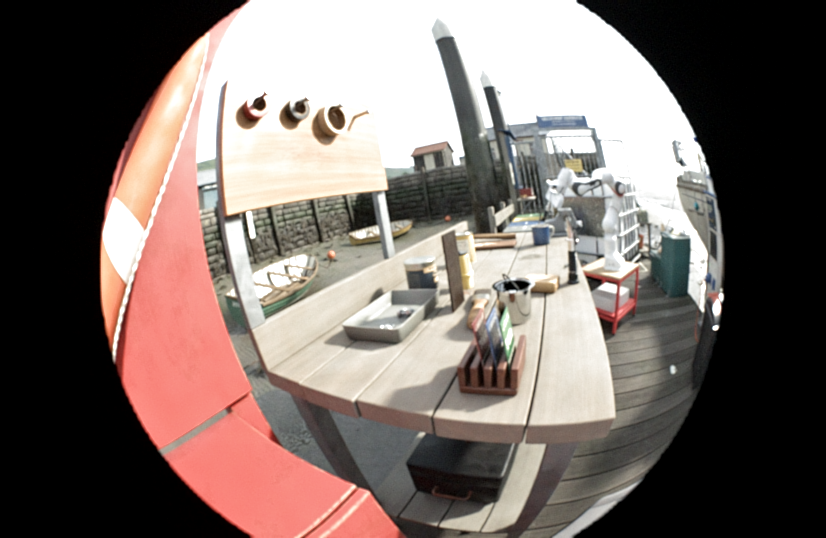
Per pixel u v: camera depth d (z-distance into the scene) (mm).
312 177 600
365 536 189
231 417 338
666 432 498
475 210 3946
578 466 760
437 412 331
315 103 591
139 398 150
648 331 1489
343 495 210
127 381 130
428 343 522
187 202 304
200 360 311
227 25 212
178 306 288
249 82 398
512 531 394
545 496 314
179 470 126
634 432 738
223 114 363
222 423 316
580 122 3723
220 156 385
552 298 599
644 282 2306
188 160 292
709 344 465
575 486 645
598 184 1512
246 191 443
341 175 691
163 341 250
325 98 621
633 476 416
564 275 726
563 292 616
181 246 299
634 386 1067
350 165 723
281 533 120
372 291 816
